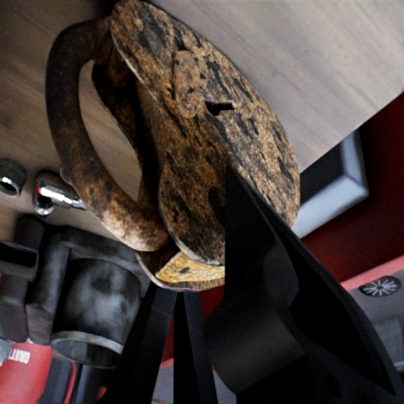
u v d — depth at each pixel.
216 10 0.153
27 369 0.432
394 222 0.245
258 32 0.158
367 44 0.156
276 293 0.070
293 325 0.068
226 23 0.157
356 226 0.271
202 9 0.154
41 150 0.231
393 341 0.795
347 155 0.259
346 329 0.097
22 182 0.244
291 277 0.079
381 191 0.261
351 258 0.266
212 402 0.136
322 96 0.178
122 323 0.295
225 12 0.153
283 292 0.072
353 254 0.266
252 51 0.165
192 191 0.128
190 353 0.139
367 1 0.144
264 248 0.087
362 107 0.180
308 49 0.161
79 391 0.641
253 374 0.072
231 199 0.119
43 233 0.290
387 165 0.263
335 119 0.187
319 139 0.198
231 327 0.073
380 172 0.266
